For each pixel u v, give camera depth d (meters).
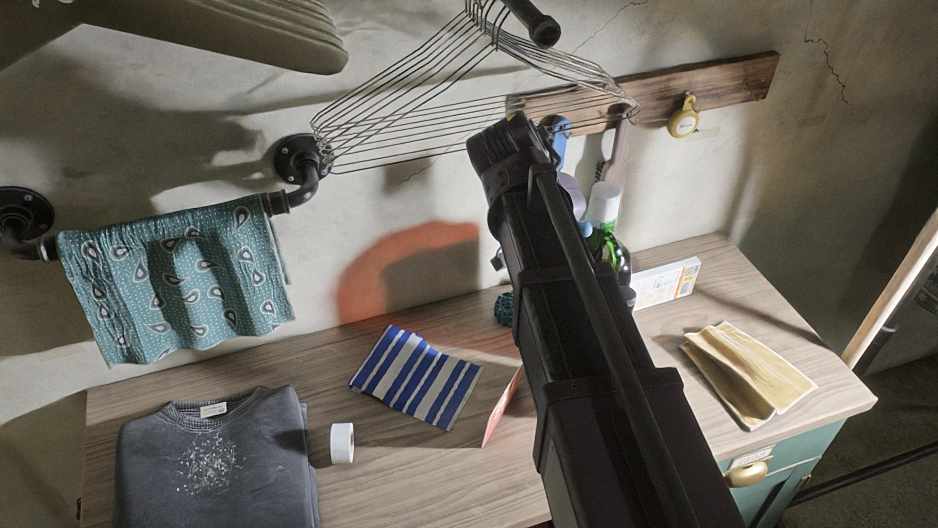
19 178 0.848
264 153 0.938
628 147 1.160
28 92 0.786
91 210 0.908
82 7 0.574
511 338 1.189
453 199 1.106
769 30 1.094
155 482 0.953
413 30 0.892
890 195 1.525
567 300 0.531
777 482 1.241
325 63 0.675
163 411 1.063
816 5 1.092
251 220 0.880
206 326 0.966
